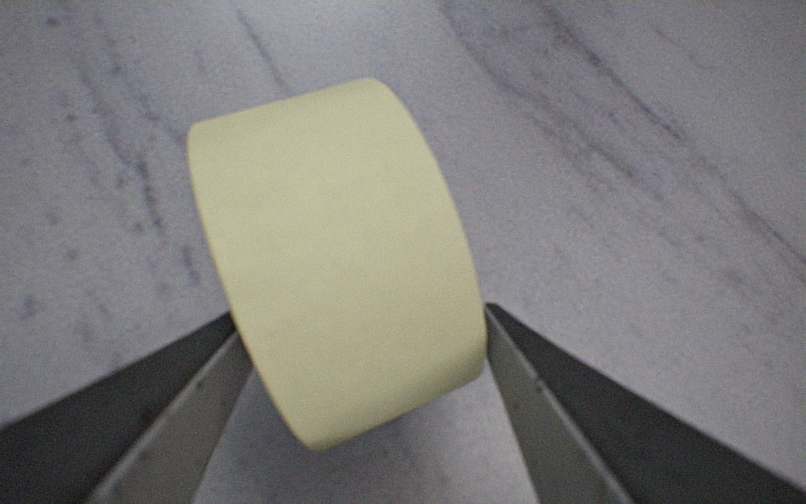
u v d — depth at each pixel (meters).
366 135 0.082
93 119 0.186
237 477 0.151
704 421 0.177
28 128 0.182
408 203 0.078
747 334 0.192
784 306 0.198
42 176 0.176
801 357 0.191
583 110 0.220
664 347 0.185
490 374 0.172
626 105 0.224
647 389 0.178
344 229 0.075
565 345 0.180
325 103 0.091
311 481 0.153
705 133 0.225
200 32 0.207
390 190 0.078
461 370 0.095
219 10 0.213
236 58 0.205
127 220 0.174
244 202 0.074
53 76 0.191
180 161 0.185
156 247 0.172
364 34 0.219
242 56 0.206
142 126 0.188
